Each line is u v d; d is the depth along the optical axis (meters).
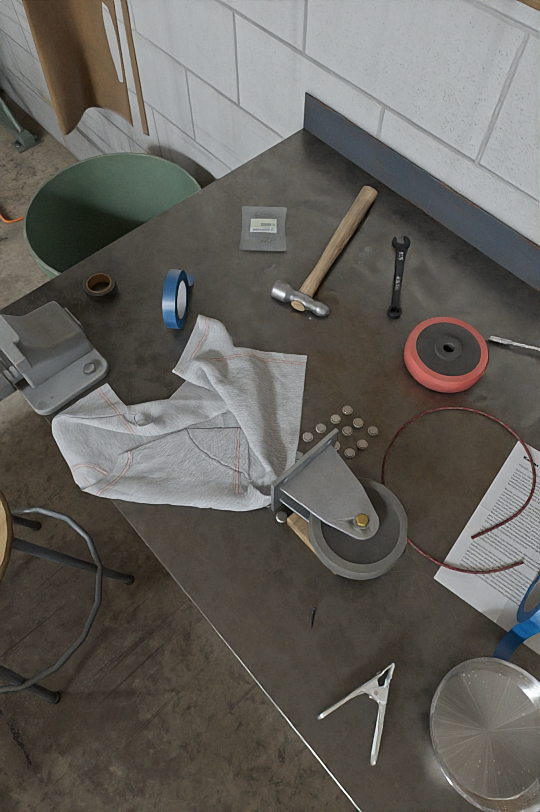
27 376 0.802
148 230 1.006
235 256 0.978
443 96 0.863
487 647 0.681
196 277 0.955
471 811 0.604
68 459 0.804
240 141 1.363
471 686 0.650
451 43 0.802
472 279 0.956
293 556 0.731
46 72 1.542
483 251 0.981
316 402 0.840
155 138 1.704
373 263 0.972
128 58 1.531
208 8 1.154
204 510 0.760
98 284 0.946
